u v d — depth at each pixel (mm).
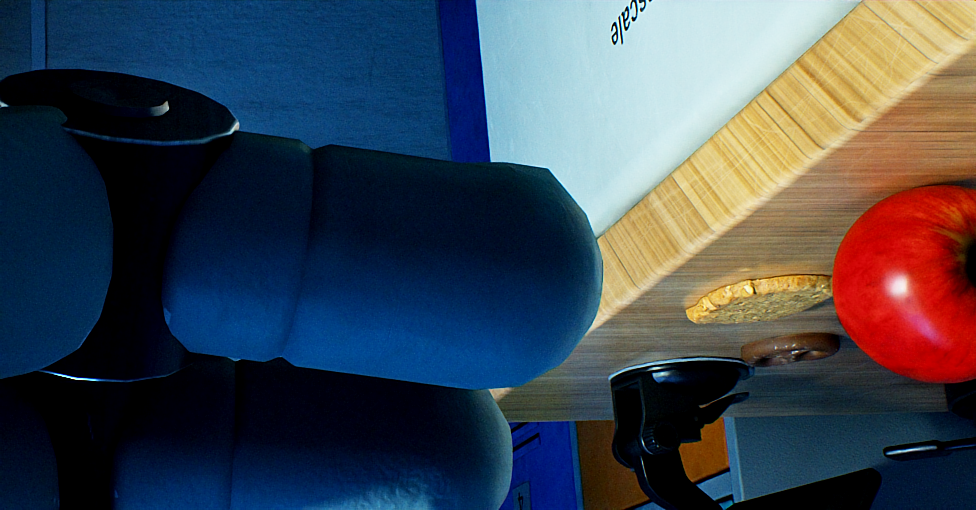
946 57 457
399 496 105
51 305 88
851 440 1010
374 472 104
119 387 103
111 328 93
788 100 550
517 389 876
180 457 104
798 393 919
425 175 95
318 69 2007
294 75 2002
